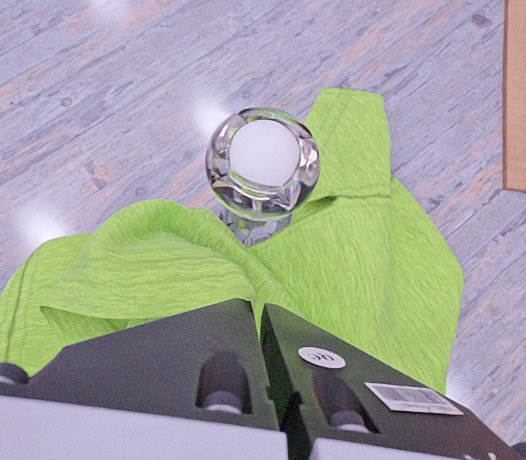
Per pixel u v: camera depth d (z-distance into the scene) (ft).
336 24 0.833
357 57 0.819
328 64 0.811
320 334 0.325
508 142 0.785
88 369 0.199
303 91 0.793
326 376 0.252
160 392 0.191
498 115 0.812
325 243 0.628
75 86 0.759
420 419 0.219
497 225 0.759
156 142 0.746
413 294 0.701
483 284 0.731
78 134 0.739
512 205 0.770
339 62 0.814
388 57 0.824
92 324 0.578
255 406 0.196
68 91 0.756
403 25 0.844
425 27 0.847
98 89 0.762
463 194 0.768
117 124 0.749
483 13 0.865
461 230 0.751
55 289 0.528
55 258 0.634
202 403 0.211
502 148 0.796
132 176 0.728
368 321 0.622
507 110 0.801
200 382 0.218
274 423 0.185
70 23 0.788
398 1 0.856
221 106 0.773
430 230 0.722
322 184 0.690
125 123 0.750
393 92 0.807
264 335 0.351
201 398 0.213
